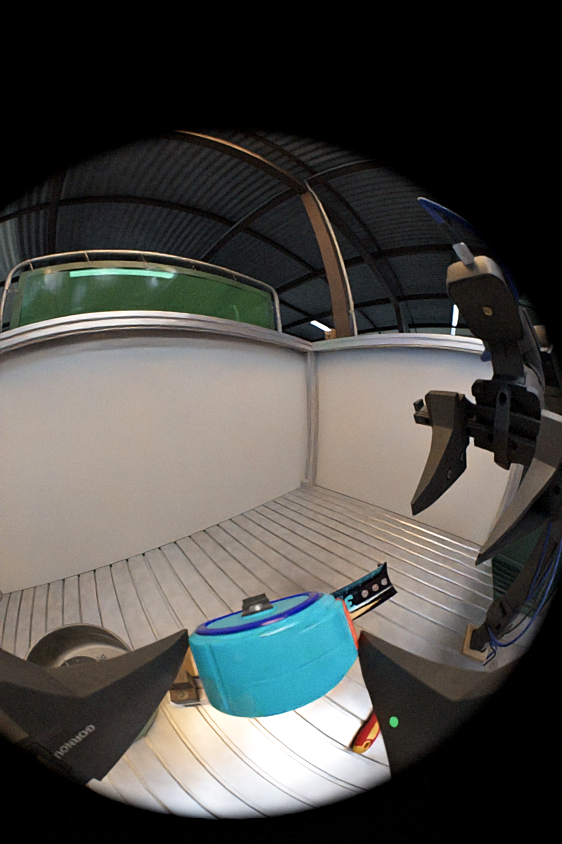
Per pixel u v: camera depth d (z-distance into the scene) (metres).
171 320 0.428
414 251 0.588
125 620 0.367
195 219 0.846
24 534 0.364
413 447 0.556
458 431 0.074
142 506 0.561
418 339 0.395
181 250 1.280
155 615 0.380
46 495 0.393
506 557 0.397
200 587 0.465
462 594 0.236
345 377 0.712
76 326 0.306
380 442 0.668
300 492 0.932
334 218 0.574
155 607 0.402
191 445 0.605
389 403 0.594
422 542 0.471
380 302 1.937
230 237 1.050
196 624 0.362
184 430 0.580
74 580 0.450
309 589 0.426
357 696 0.158
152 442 0.534
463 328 1.450
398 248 0.703
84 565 0.485
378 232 0.645
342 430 0.799
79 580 0.467
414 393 0.500
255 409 0.708
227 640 0.050
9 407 0.289
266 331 0.600
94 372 0.397
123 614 0.382
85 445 0.432
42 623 0.284
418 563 0.401
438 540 0.451
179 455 0.590
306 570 0.491
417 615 0.267
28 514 0.367
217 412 0.626
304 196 0.400
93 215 0.440
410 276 1.119
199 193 0.518
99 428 0.444
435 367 0.399
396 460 0.626
